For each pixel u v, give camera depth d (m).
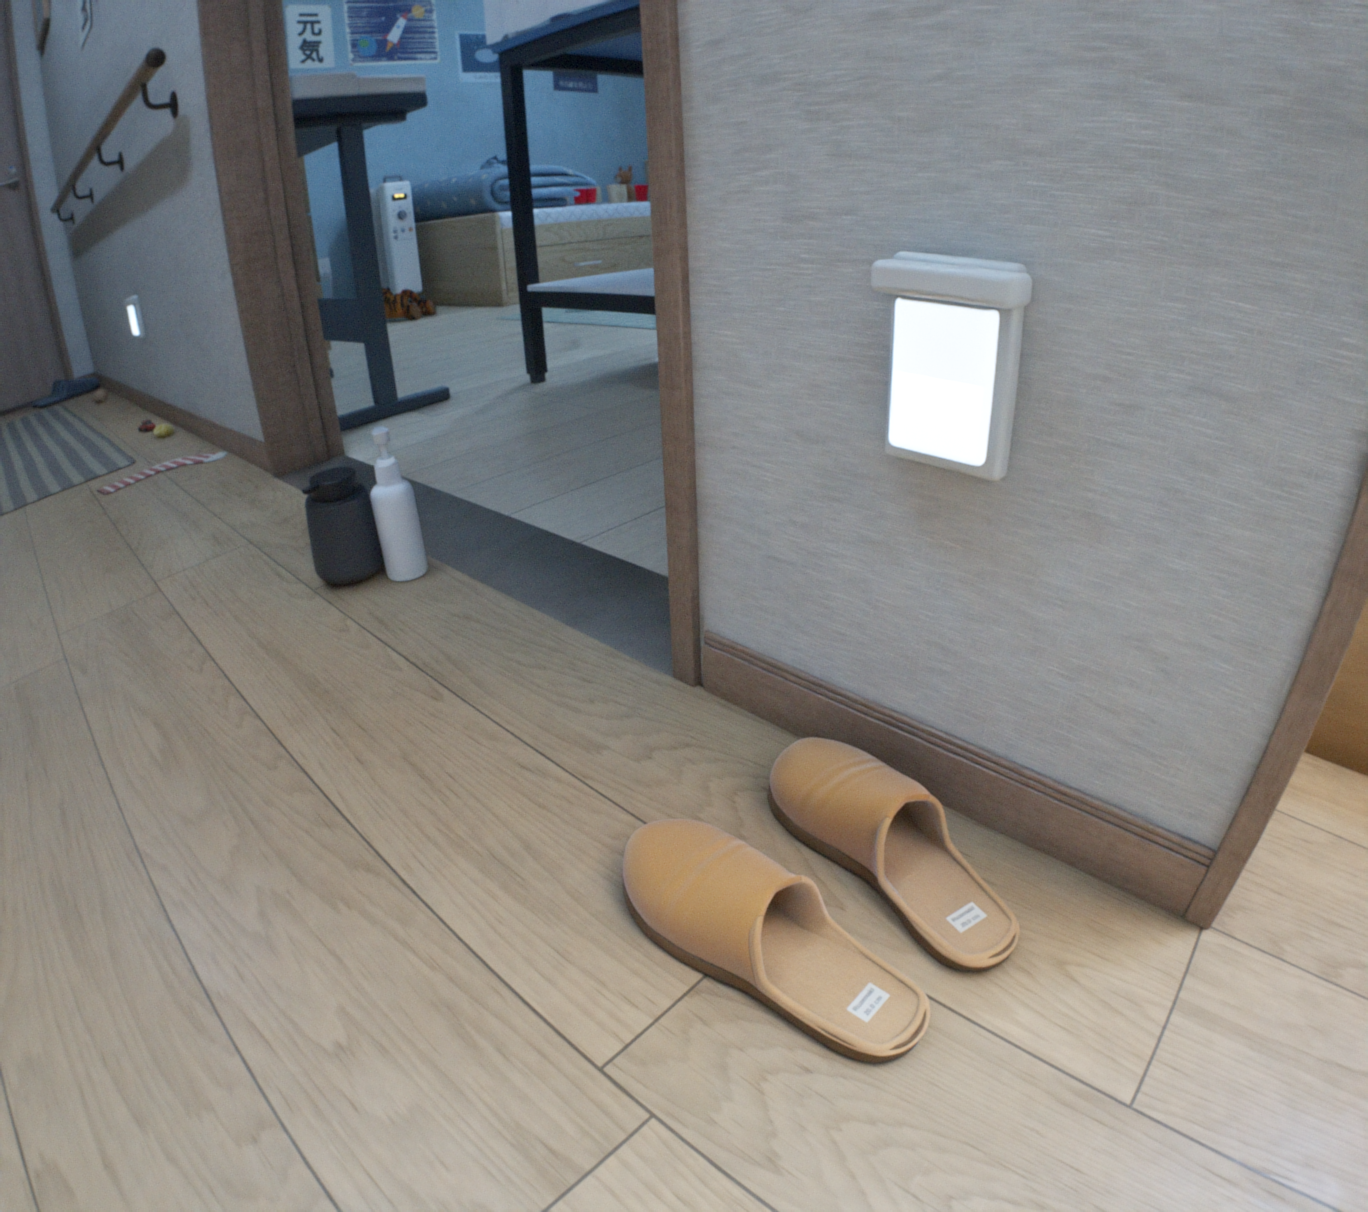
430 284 3.559
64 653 0.772
